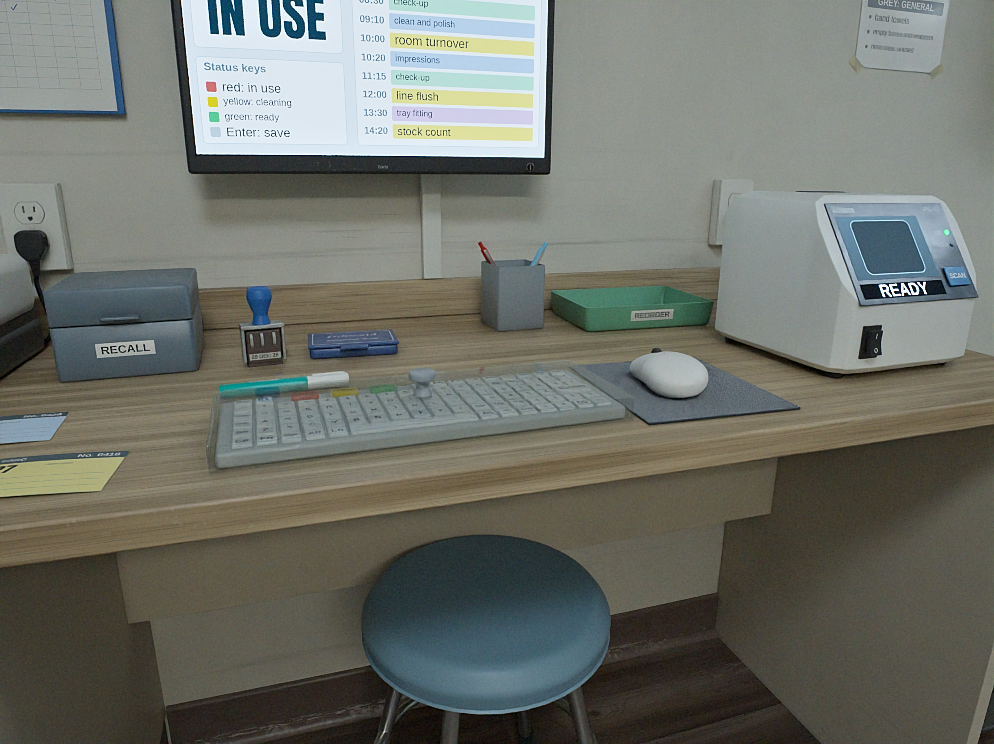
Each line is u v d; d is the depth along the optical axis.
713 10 1.125
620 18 1.080
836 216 0.767
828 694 1.182
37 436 0.592
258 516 0.495
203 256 0.985
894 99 1.285
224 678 1.175
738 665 1.405
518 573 0.939
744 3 1.139
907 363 0.786
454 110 0.947
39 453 0.559
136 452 0.563
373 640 0.828
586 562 1.352
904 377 0.786
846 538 1.117
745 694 1.326
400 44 0.902
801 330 0.795
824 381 0.769
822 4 1.184
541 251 1.001
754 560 1.352
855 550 1.101
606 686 1.347
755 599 1.358
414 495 0.530
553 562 0.968
